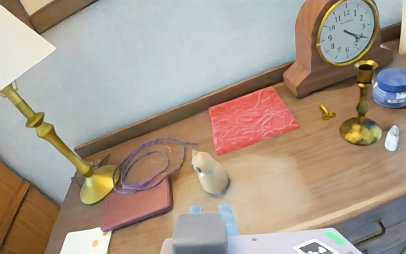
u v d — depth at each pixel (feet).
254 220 1.315
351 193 1.209
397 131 1.198
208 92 2.395
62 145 1.747
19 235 2.384
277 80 2.275
